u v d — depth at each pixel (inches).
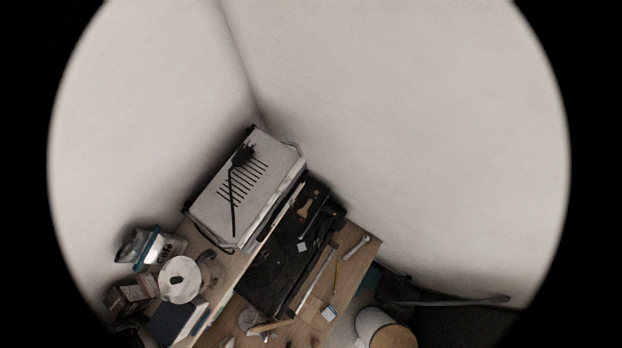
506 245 18.76
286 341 40.49
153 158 16.89
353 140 19.90
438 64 9.77
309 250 34.45
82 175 12.20
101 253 16.16
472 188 15.51
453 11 7.57
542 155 9.76
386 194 25.56
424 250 35.14
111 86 11.42
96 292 17.01
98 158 12.76
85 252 14.55
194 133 19.57
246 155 21.67
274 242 35.10
